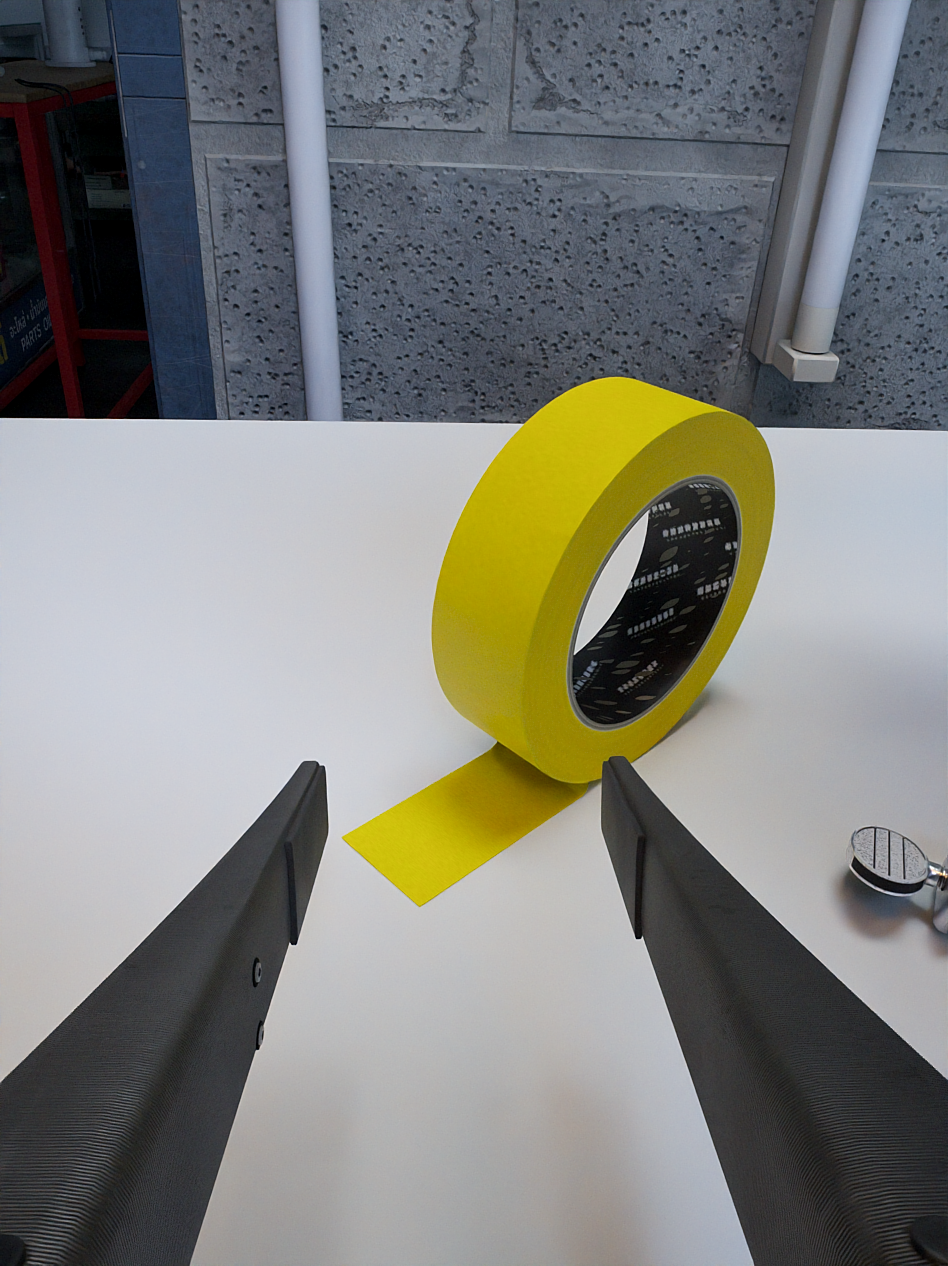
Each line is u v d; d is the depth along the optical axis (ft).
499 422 2.457
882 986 0.809
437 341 2.332
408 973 0.800
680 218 2.215
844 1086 0.282
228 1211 0.635
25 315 9.366
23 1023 0.743
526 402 2.433
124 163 22.256
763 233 2.247
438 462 1.681
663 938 0.438
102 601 1.256
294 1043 0.741
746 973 0.347
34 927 0.820
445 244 2.212
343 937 0.827
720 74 2.061
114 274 13.658
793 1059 0.297
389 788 0.986
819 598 1.349
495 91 2.059
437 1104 0.705
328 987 0.785
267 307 2.261
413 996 0.781
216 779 0.985
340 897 0.864
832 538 1.507
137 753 1.012
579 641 1.229
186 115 2.036
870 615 1.316
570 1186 0.660
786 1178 0.271
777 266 2.219
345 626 1.233
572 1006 0.780
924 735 1.099
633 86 2.062
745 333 2.384
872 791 1.015
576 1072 0.732
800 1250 0.259
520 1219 0.640
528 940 0.834
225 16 1.940
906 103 2.117
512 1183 0.660
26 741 1.019
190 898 0.412
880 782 1.028
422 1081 0.720
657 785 1.008
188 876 0.876
